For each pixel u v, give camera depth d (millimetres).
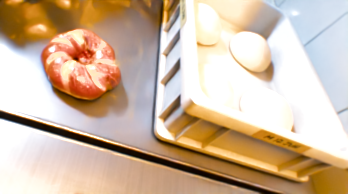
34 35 349
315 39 572
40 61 330
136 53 427
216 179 379
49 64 306
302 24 624
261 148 364
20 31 342
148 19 501
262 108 425
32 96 298
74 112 312
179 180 327
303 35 609
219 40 567
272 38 615
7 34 330
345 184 415
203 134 343
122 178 293
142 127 347
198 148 355
